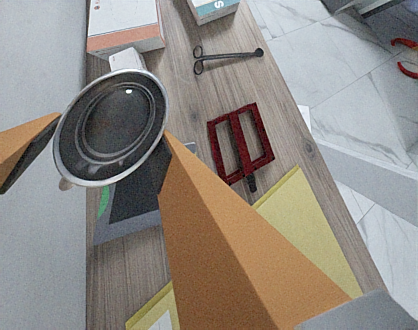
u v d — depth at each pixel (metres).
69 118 0.068
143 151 0.074
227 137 0.332
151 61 0.375
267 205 0.288
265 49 0.444
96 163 0.067
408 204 0.442
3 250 0.151
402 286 0.896
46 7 0.278
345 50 1.597
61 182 0.070
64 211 0.219
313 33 1.625
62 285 0.193
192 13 0.455
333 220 0.301
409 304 0.869
